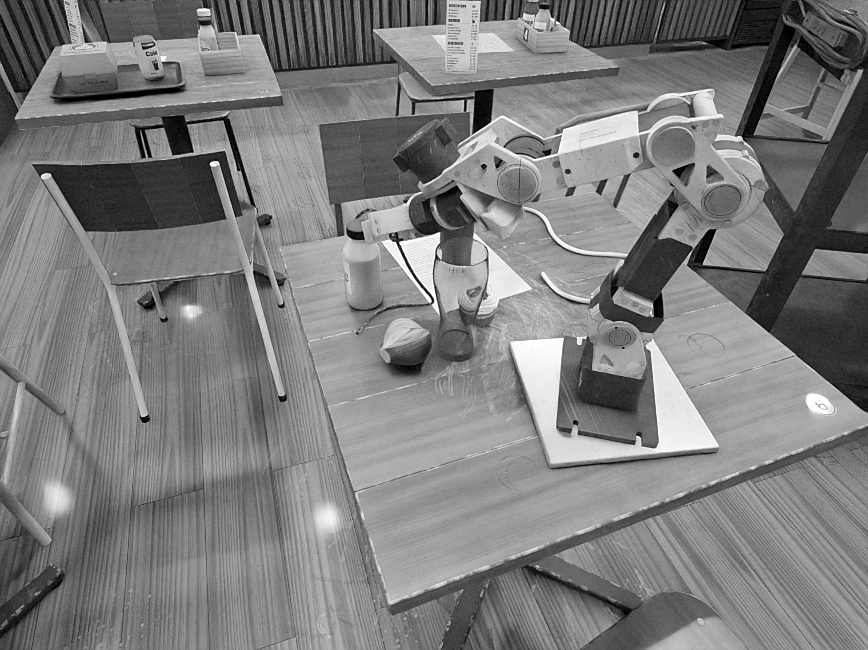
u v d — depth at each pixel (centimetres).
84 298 211.8
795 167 156.8
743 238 255.4
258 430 167.1
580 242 110.1
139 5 234.1
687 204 56.4
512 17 412.3
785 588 135.2
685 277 102.0
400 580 59.3
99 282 219.5
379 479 68.5
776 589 134.9
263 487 152.6
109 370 184.1
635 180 296.7
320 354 84.7
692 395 80.2
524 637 125.5
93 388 178.0
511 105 375.9
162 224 136.7
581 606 130.9
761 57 475.6
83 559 136.5
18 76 337.9
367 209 82.2
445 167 61.4
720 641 83.6
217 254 156.7
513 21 242.2
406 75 277.7
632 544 142.7
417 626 126.7
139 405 165.5
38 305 208.1
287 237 247.0
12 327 198.7
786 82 426.5
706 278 197.5
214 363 187.6
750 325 92.2
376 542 62.4
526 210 118.5
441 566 60.5
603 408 75.1
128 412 171.1
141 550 138.5
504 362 84.3
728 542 143.7
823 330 177.7
